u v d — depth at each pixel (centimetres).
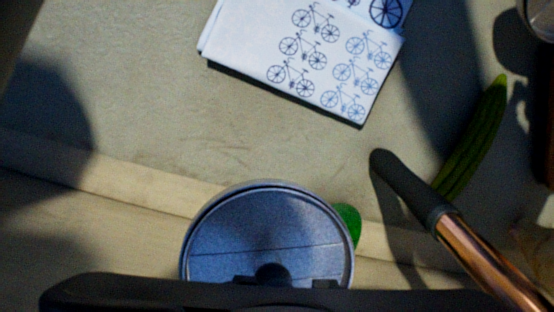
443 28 43.8
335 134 46.0
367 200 49.0
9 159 42.4
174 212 46.7
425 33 43.7
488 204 51.6
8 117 41.0
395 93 45.4
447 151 48.4
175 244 41.3
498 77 45.4
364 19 41.0
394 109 46.0
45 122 41.7
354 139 46.5
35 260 31.2
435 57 44.7
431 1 42.7
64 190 43.4
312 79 42.2
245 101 43.7
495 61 45.7
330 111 43.7
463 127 47.7
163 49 41.1
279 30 40.5
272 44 40.8
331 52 41.9
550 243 43.1
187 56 41.6
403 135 47.0
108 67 40.9
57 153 43.0
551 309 19.3
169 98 42.7
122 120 42.7
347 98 43.4
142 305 13.1
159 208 46.3
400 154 47.7
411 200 35.1
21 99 40.6
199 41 40.4
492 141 44.9
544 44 45.8
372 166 44.6
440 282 50.6
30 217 36.4
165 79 42.0
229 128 44.4
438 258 53.3
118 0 39.1
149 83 42.0
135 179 45.0
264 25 40.2
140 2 39.4
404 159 48.0
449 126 47.4
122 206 44.7
